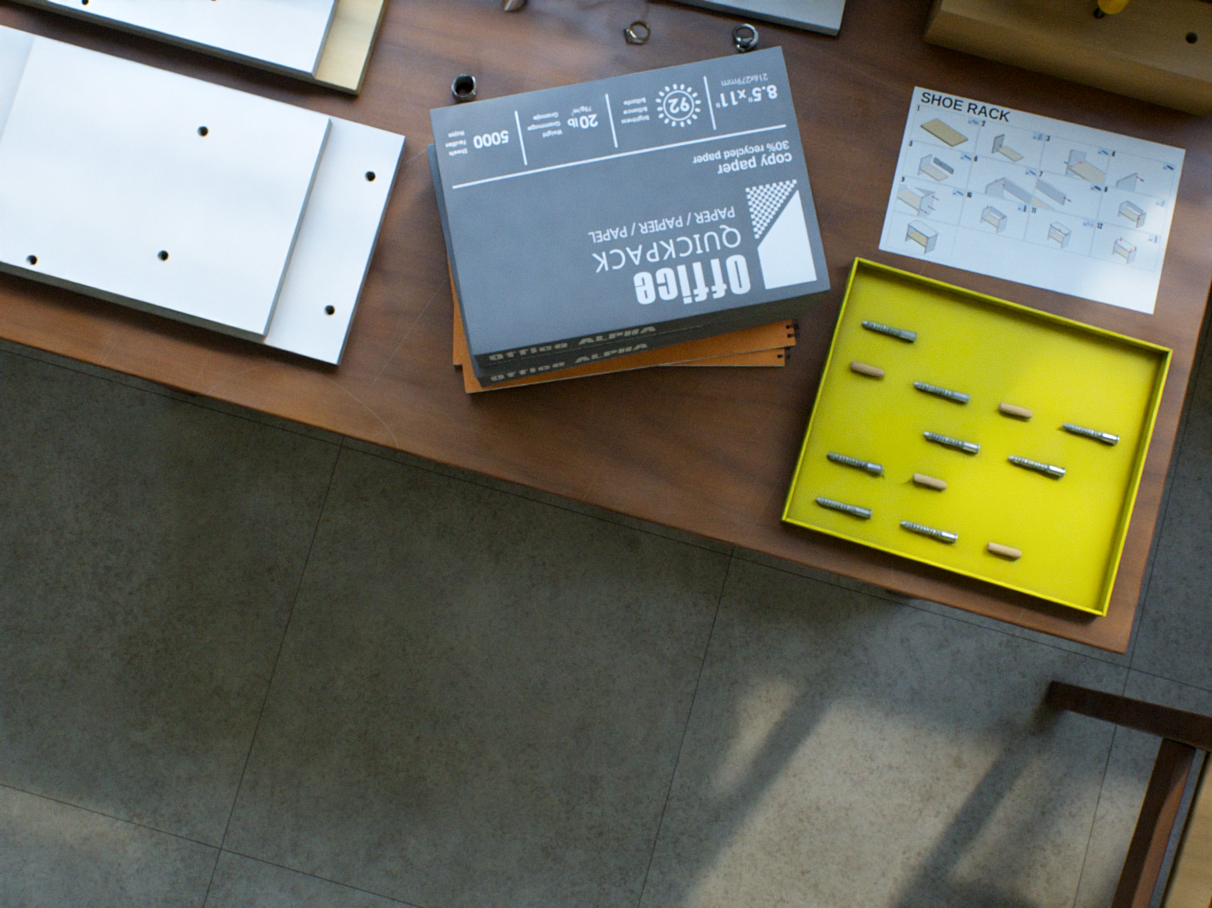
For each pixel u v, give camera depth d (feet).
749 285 3.566
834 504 3.914
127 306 4.003
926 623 6.314
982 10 3.868
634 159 3.603
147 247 3.925
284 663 6.300
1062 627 3.908
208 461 6.401
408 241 4.033
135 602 6.331
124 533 6.366
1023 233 4.030
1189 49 3.854
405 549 6.355
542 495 6.381
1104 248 4.025
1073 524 3.930
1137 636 6.306
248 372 3.992
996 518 3.932
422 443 3.968
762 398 3.981
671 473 3.958
